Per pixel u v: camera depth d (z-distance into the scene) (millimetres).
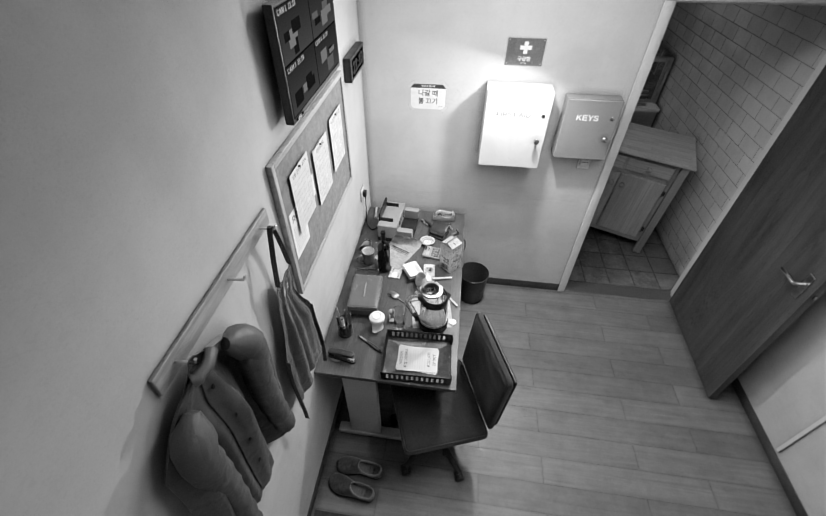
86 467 724
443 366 2030
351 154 2362
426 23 2200
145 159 795
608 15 2057
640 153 3177
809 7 2406
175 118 868
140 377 836
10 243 563
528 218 2951
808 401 2178
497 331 3082
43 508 649
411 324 2227
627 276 3495
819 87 2084
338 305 2331
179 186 901
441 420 2095
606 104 2260
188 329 959
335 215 2066
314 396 2072
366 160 2776
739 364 2420
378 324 2142
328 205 1959
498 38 2198
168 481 889
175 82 858
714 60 3272
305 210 1625
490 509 2214
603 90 2298
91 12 652
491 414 1980
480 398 2088
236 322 1209
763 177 2403
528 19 2119
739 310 2473
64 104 622
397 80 2425
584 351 2946
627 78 2239
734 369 2457
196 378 897
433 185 2880
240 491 1074
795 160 2182
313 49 1452
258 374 1163
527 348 2969
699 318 2860
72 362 676
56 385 652
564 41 2163
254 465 1277
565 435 2504
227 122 1065
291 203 1503
